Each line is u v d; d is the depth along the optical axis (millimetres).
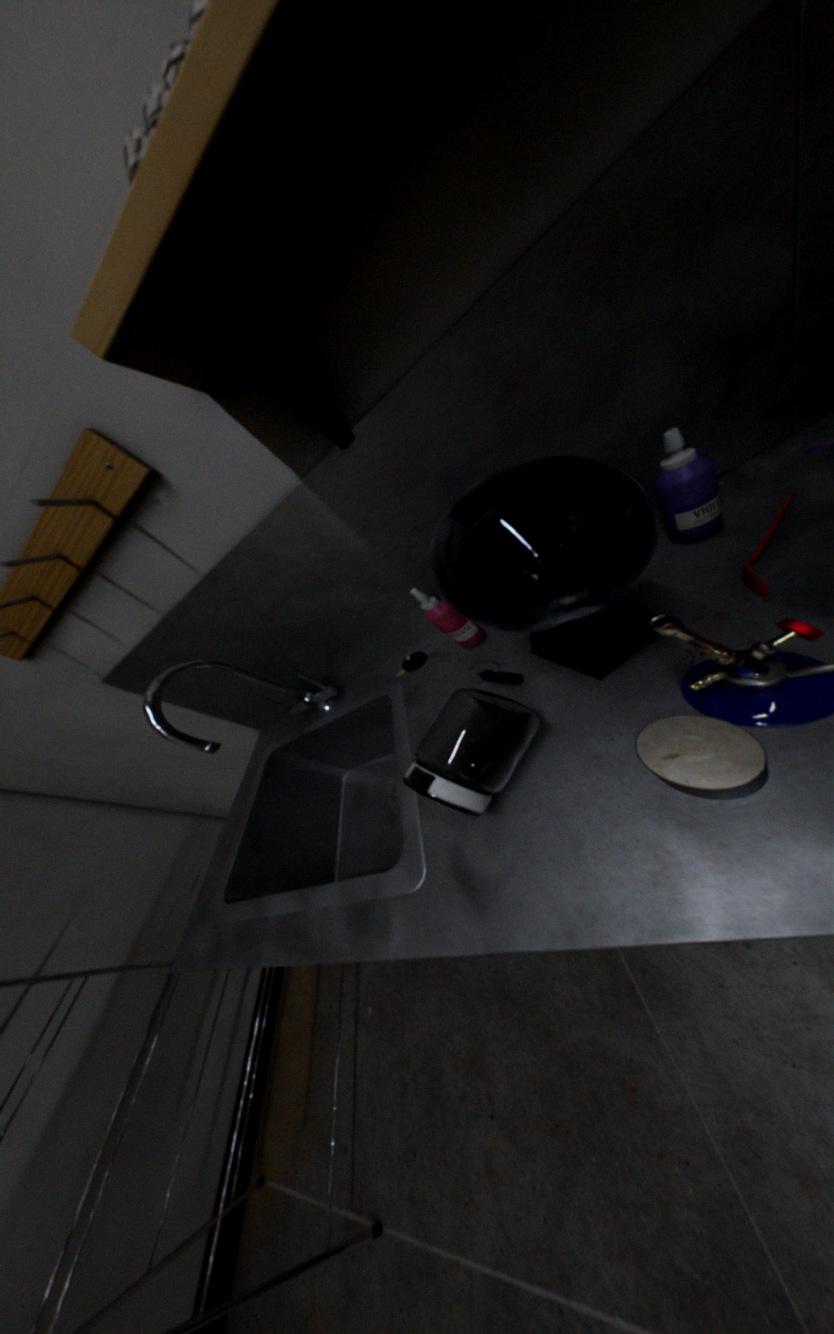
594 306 335
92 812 1252
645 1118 637
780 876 212
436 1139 786
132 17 217
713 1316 497
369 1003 1067
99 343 214
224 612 603
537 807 334
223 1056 1082
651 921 234
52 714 812
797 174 284
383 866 659
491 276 317
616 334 353
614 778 308
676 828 258
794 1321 465
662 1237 556
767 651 242
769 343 369
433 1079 857
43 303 308
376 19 177
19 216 271
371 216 285
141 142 194
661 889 241
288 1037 1156
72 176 259
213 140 164
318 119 199
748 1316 484
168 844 1352
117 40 222
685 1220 554
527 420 408
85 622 601
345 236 292
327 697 741
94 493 423
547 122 258
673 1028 683
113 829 1262
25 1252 706
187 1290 798
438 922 321
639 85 249
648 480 478
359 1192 807
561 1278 587
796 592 315
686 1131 603
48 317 315
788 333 364
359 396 380
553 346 356
